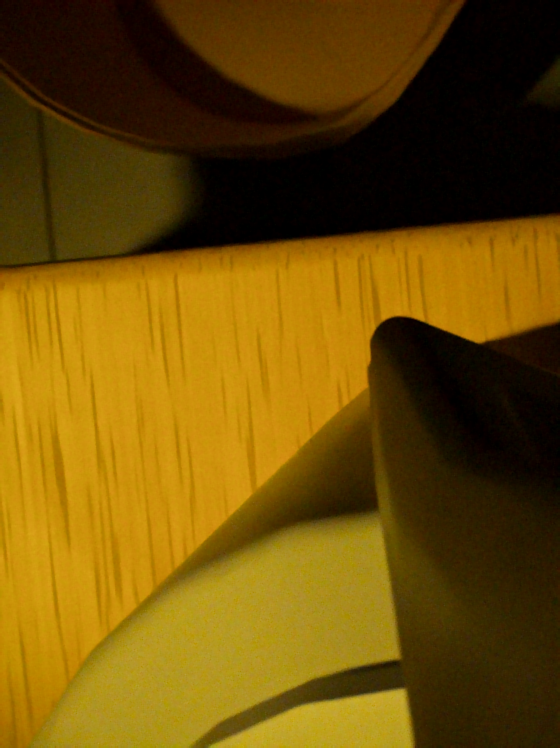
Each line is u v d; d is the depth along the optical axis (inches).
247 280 7.67
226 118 41.90
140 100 38.13
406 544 2.14
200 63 42.35
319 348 7.64
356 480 3.39
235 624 2.81
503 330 7.50
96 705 2.89
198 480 7.76
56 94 33.02
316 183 42.27
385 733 2.50
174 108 39.71
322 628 2.73
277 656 2.73
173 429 7.77
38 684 7.95
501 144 41.50
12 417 7.88
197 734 2.71
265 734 2.52
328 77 41.88
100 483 7.84
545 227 7.47
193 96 42.44
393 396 2.64
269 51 42.06
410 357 2.71
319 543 2.86
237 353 7.70
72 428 7.84
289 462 4.94
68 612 7.91
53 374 7.84
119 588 7.86
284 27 41.97
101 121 32.69
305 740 2.52
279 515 3.19
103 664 2.93
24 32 34.89
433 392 2.43
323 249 7.63
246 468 7.73
